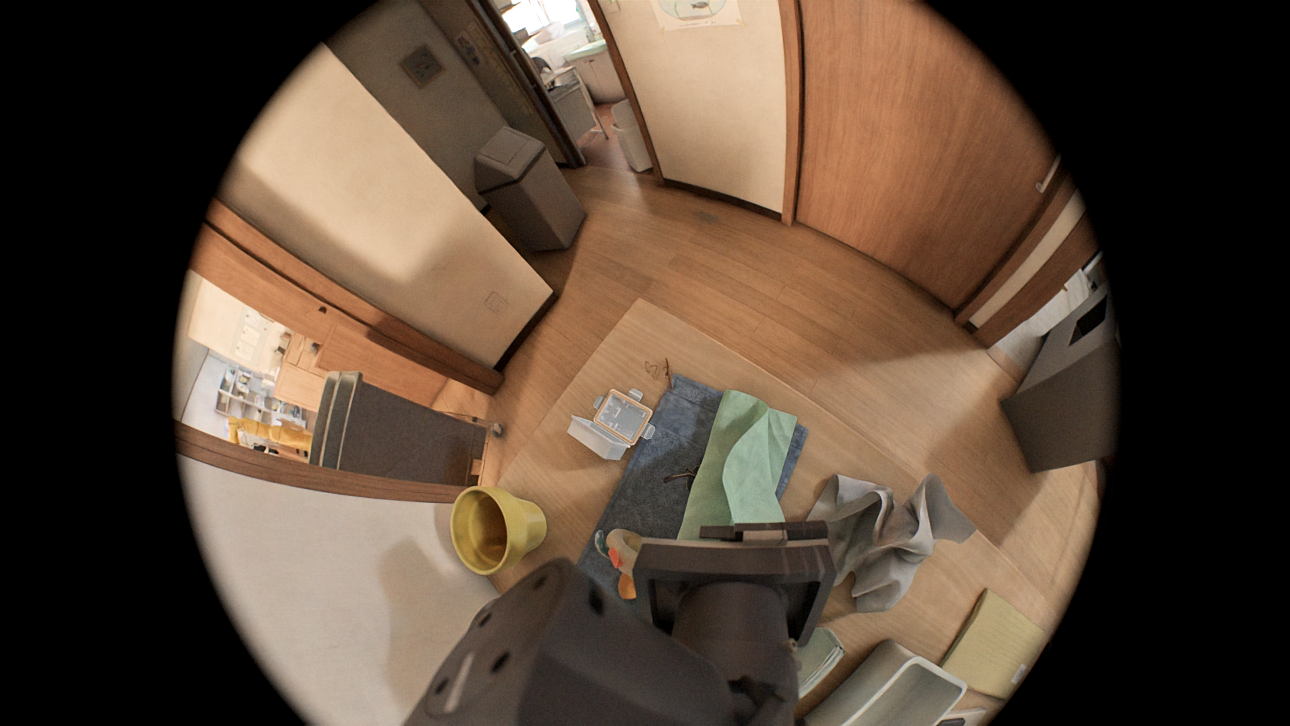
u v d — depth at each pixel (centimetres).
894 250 108.1
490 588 34.9
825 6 31.3
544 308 168.2
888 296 116.1
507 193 138.9
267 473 15.6
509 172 123.8
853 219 113.2
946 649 15.7
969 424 87.0
